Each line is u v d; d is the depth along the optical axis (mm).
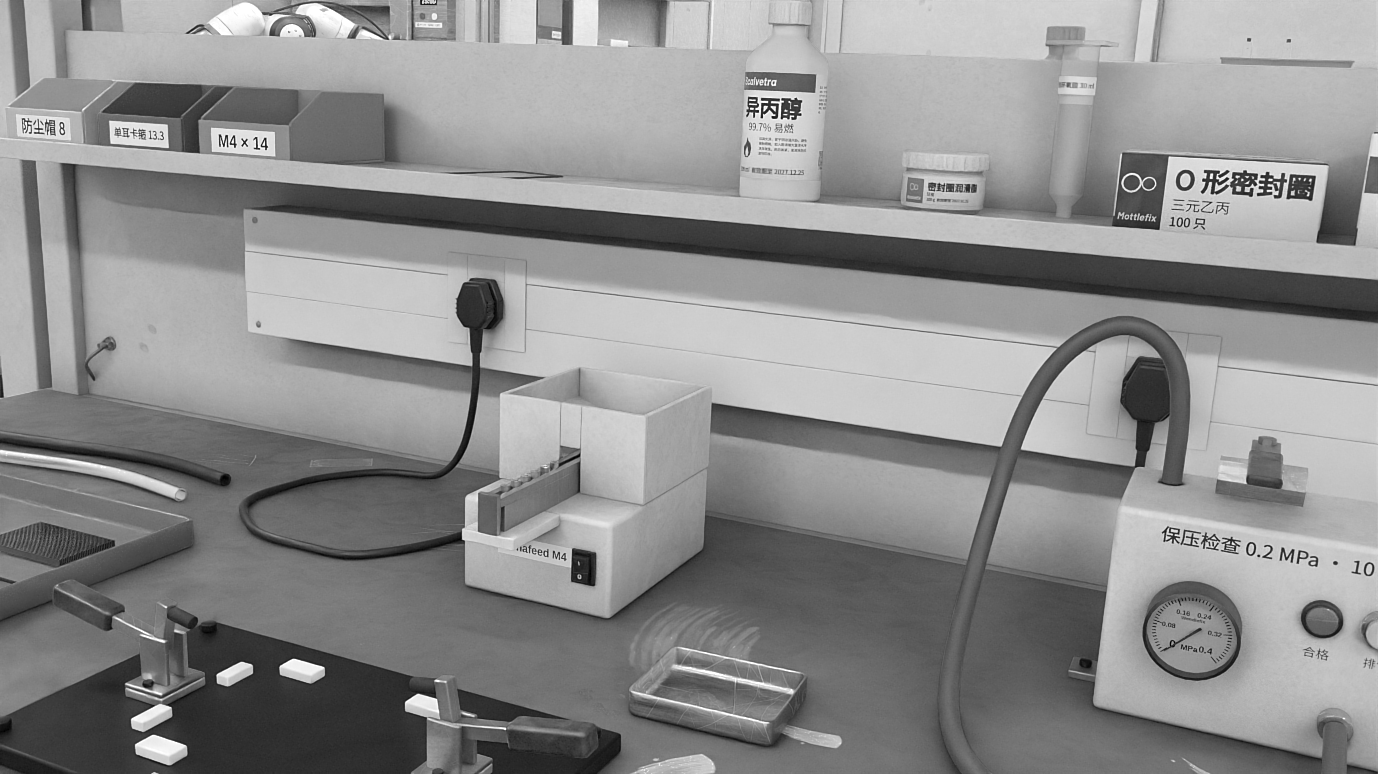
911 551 1027
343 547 975
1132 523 735
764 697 758
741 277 989
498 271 1081
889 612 898
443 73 1133
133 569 913
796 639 846
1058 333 894
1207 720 738
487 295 1070
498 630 839
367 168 996
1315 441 837
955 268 972
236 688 719
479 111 1125
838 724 733
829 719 739
